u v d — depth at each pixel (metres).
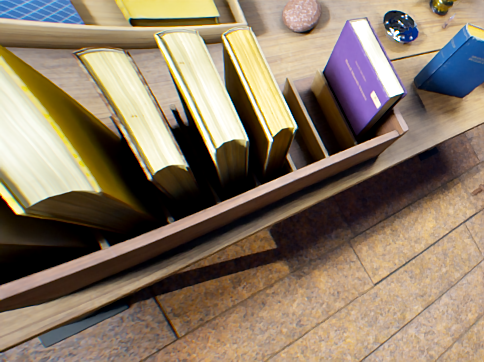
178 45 0.277
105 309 0.809
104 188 0.228
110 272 0.336
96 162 0.246
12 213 0.248
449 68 0.654
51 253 0.308
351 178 0.574
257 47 0.333
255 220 0.462
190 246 0.404
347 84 0.489
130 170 0.343
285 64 0.559
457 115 0.767
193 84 0.276
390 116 0.520
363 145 0.478
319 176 0.481
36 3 0.383
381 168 0.615
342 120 0.518
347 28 0.431
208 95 0.281
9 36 0.362
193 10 0.456
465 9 0.909
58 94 0.265
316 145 0.494
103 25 0.415
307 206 0.517
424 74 0.681
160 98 0.430
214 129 0.277
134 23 0.422
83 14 0.408
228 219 0.404
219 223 0.396
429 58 0.770
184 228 0.320
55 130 0.219
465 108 0.789
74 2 0.408
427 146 0.692
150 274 0.373
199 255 0.407
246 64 0.321
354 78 0.467
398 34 0.690
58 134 0.219
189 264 0.400
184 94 0.273
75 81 0.388
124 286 0.359
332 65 0.501
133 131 0.255
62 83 0.382
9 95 0.217
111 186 0.246
